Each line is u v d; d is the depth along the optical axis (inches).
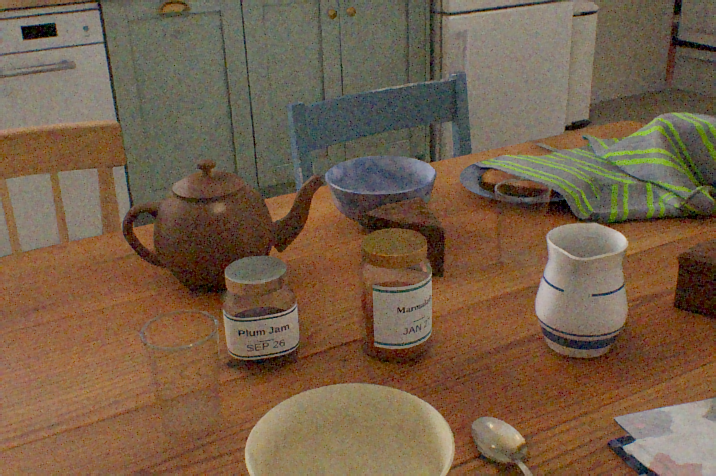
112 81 102.54
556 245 31.77
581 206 44.21
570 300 30.29
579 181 45.83
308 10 111.12
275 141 115.71
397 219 38.16
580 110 155.61
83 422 28.91
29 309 36.66
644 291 36.21
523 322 34.13
